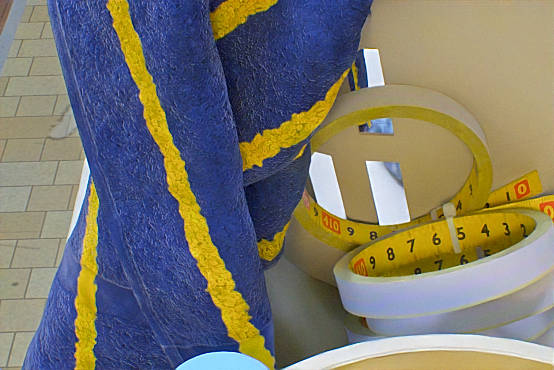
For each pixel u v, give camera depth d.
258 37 0.378
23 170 2.163
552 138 0.448
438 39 0.413
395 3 0.401
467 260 0.463
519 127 0.444
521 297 0.391
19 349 1.797
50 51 2.499
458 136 0.430
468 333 0.391
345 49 0.361
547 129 0.444
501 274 0.379
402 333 0.403
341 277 0.406
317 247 0.525
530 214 0.423
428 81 0.428
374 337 0.415
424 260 0.461
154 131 0.388
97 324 0.449
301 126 0.384
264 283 0.413
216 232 0.393
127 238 0.416
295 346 0.514
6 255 1.974
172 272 0.411
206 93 0.369
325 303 0.535
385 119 0.641
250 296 0.407
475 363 0.281
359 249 0.440
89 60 0.393
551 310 0.420
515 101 0.434
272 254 0.449
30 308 1.868
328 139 0.460
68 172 2.153
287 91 0.379
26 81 2.407
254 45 0.380
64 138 2.240
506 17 0.404
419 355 0.280
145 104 0.384
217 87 0.369
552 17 0.403
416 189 0.474
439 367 0.283
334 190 0.597
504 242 0.440
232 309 0.407
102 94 0.395
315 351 0.511
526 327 0.407
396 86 0.428
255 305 0.410
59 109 2.320
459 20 0.406
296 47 0.369
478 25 0.407
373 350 0.280
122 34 0.376
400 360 0.280
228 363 0.360
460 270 0.376
